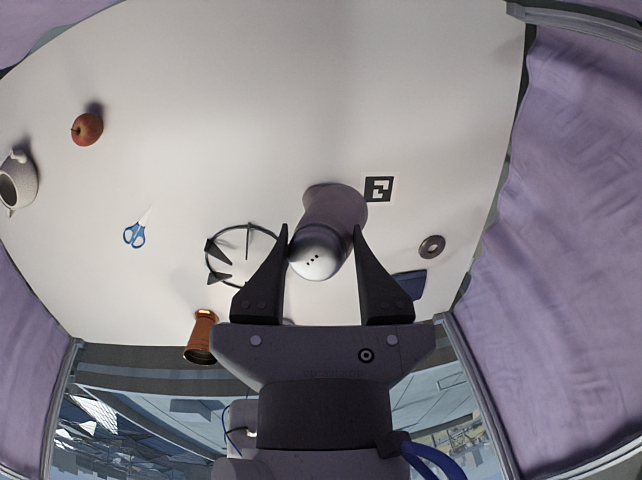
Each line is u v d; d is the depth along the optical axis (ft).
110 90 1.127
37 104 0.990
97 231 1.674
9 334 1.464
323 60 1.258
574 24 0.668
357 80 1.344
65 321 2.279
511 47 1.203
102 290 2.044
